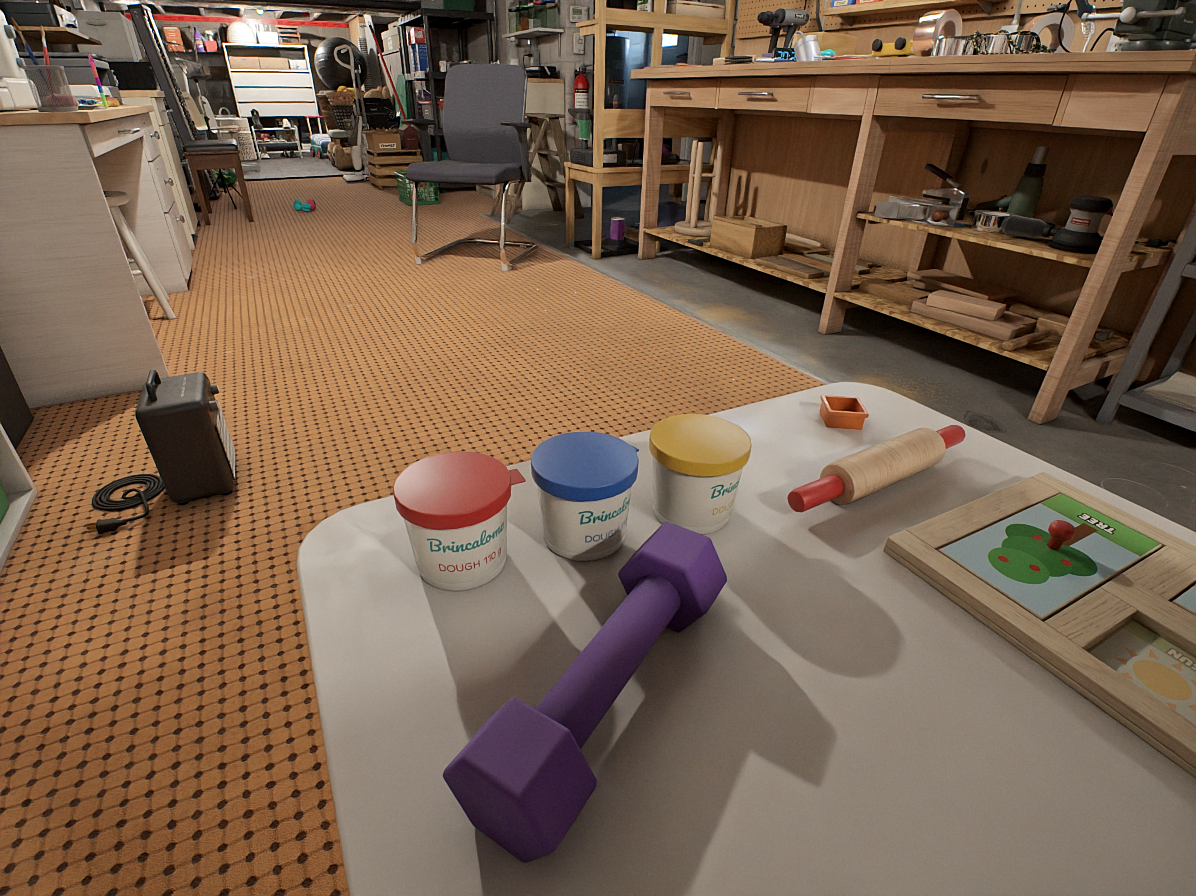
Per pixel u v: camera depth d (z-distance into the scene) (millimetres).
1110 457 1510
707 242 2904
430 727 291
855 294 2166
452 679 315
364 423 1584
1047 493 453
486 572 371
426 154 3033
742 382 1856
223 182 4534
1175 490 1381
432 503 342
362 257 3195
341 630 342
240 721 825
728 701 306
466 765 225
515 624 349
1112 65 1273
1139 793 265
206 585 1053
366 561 393
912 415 592
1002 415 1707
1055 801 262
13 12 2886
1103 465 1475
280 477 1355
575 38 4155
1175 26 1206
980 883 234
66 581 1052
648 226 3196
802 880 235
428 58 4830
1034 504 443
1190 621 339
